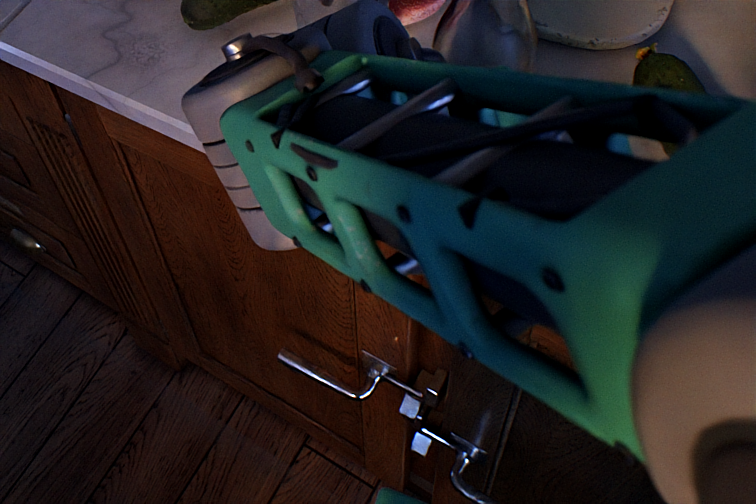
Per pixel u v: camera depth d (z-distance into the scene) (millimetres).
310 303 1004
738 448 120
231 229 988
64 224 1400
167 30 910
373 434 1187
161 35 908
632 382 143
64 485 1551
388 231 272
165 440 1559
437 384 948
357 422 1218
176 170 962
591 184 197
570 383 201
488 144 231
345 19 430
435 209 213
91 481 1544
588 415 191
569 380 202
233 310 1195
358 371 1053
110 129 973
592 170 201
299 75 337
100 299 1624
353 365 1065
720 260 143
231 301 1173
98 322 1741
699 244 148
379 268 282
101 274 1487
